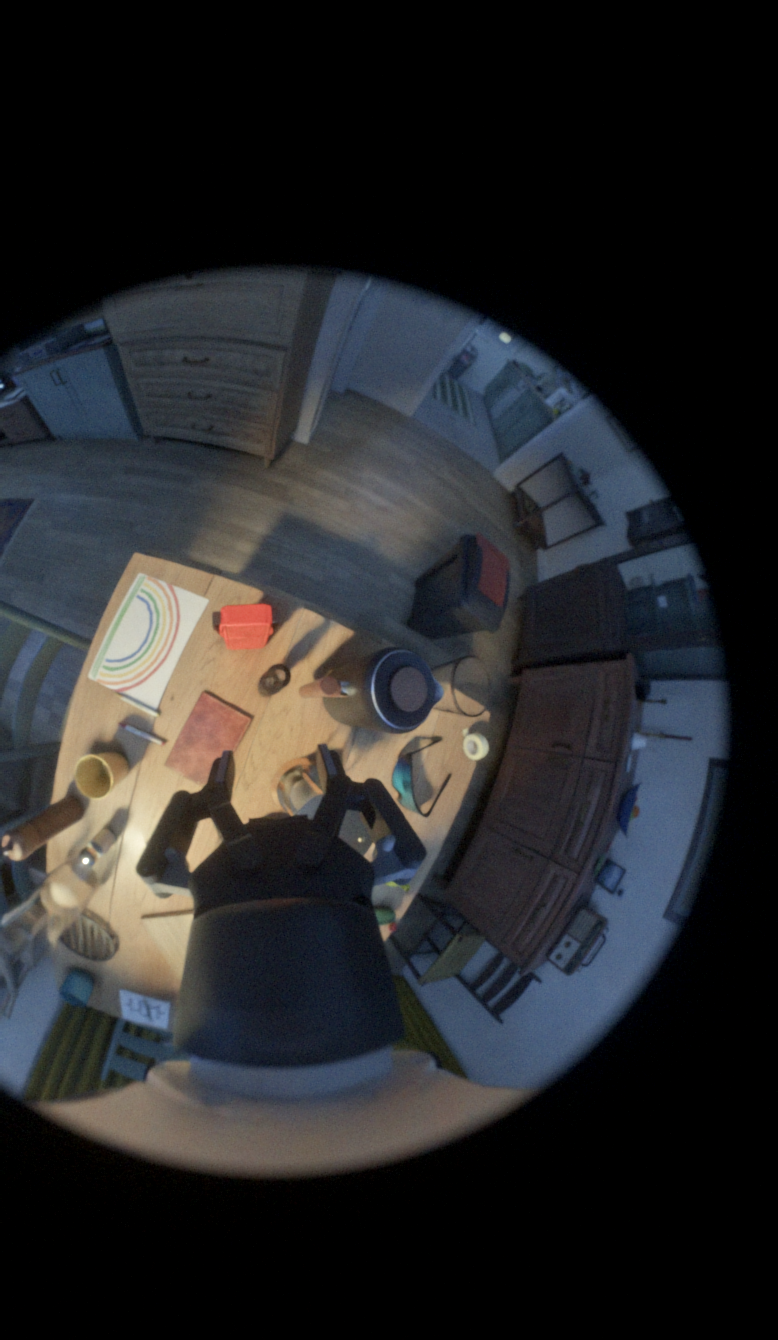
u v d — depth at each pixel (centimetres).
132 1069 34.5
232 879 9.5
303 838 10.3
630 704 47.2
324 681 27.3
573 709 78.1
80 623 102.8
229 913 6.3
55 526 95.0
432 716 45.7
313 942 5.3
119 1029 48.0
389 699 25.8
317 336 36.3
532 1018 39.8
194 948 5.9
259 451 95.1
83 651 104.1
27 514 90.1
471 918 91.3
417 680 25.1
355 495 115.4
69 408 58.5
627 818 42.1
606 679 61.2
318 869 9.4
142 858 10.1
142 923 41.1
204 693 39.6
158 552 40.2
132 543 103.2
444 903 141.4
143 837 40.3
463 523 125.7
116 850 39.8
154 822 40.4
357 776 44.3
